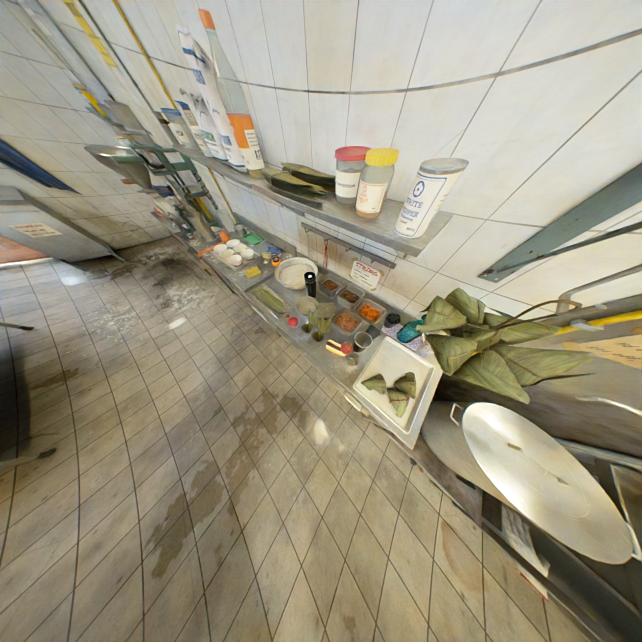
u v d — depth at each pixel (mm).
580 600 879
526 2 331
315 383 1485
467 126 404
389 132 485
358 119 515
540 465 591
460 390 1040
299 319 956
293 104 621
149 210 2750
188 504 1096
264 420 1321
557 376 301
